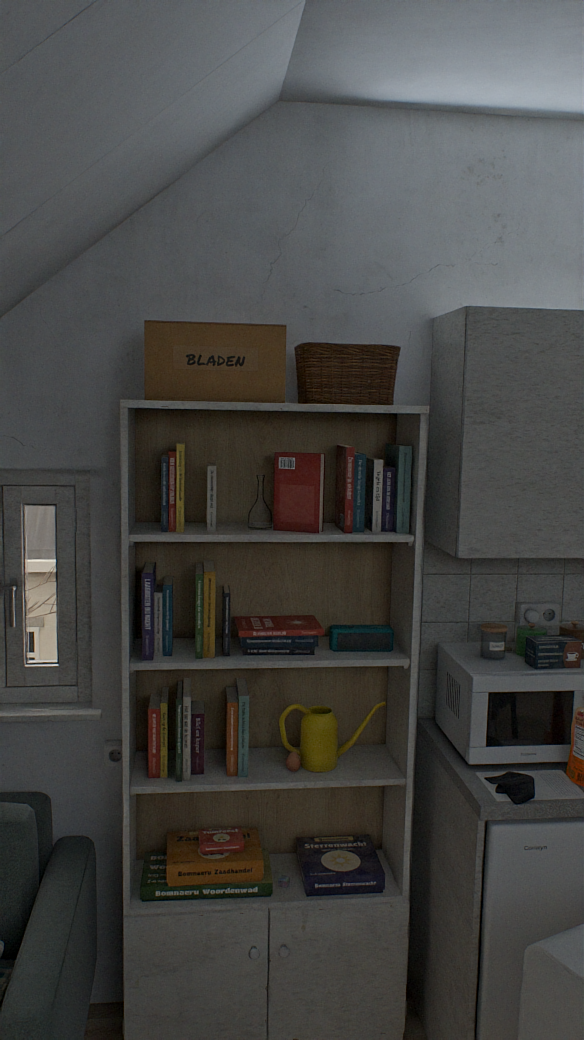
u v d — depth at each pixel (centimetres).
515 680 224.6
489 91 227.2
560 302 253.7
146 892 236.0
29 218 178.9
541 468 225.0
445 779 234.9
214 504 229.0
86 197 193.4
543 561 262.5
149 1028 235.5
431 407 250.7
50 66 125.6
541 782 219.3
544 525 227.1
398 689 247.5
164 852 254.4
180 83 170.4
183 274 239.8
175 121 189.7
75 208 195.0
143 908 233.5
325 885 240.5
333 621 256.5
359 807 265.0
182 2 137.8
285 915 236.1
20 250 194.1
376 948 240.7
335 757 243.5
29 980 186.7
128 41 136.6
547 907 211.2
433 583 259.1
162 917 231.9
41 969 190.3
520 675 225.2
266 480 248.7
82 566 252.6
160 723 234.4
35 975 188.3
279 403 218.3
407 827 239.4
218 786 232.5
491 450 222.8
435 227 246.6
